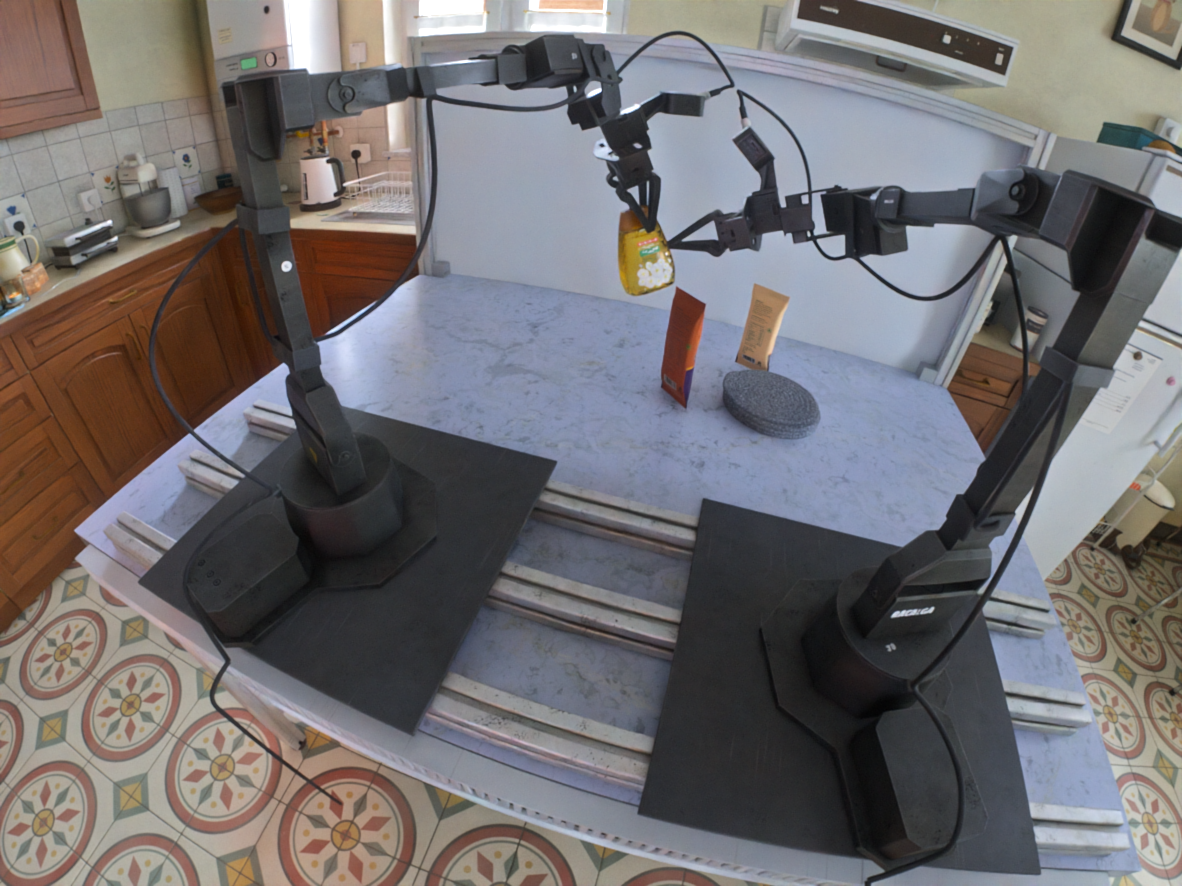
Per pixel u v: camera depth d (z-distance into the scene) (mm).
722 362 1001
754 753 374
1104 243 183
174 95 1680
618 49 823
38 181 1250
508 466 637
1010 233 278
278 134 271
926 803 288
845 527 657
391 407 797
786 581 522
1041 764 381
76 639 1171
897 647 368
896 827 285
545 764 401
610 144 516
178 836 848
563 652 492
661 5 1350
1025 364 320
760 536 573
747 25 1324
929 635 377
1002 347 1235
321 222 1621
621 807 377
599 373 925
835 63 1317
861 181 873
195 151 1908
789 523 593
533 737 384
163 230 1591
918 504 704
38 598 1242
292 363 386
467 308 1117
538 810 370
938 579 326
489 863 944
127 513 514
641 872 949
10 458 1075
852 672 374
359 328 1016
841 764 356
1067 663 476
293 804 976
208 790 953
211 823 893
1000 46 825
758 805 339
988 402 1337
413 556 507
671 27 1390
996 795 327
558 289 1238
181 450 673
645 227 580
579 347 1000
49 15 898
